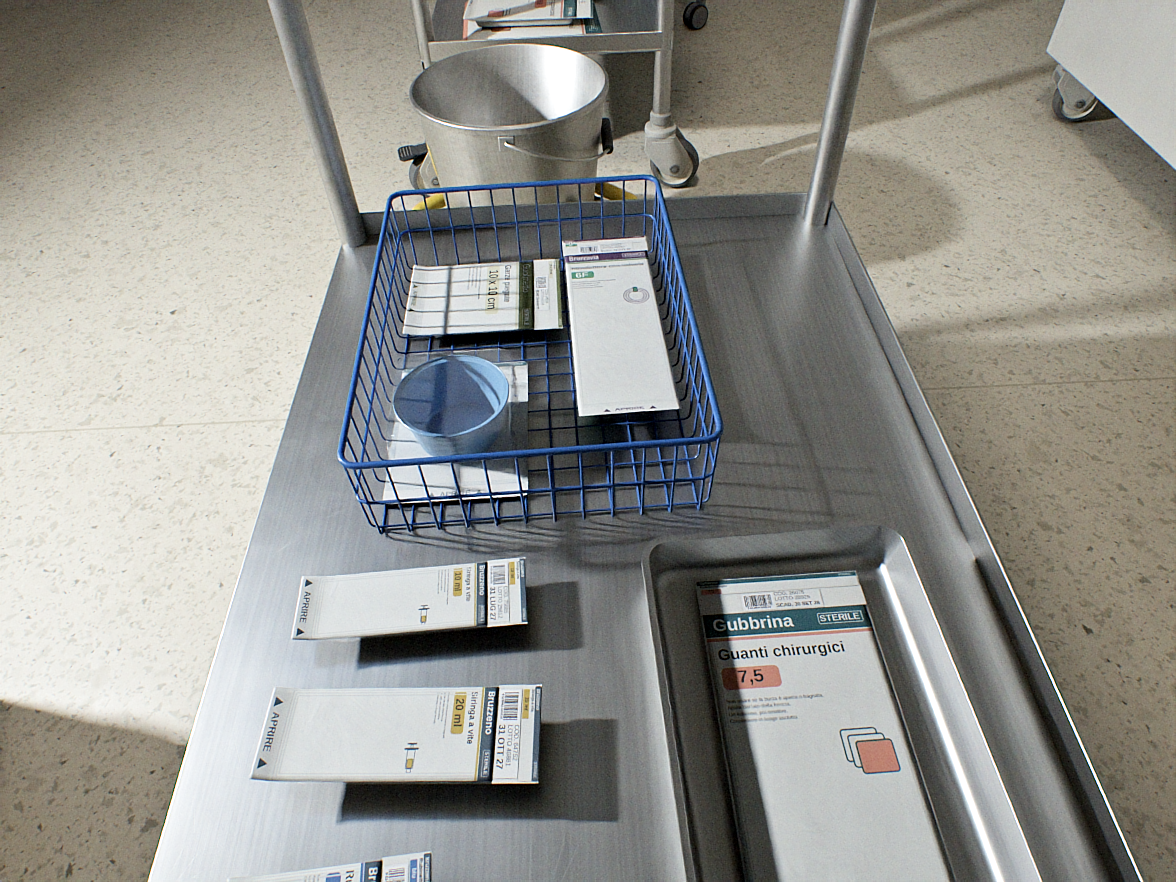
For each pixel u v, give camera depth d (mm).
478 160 1075
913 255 1403
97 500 1073
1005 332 1254
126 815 788
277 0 735
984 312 1289
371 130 1801
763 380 766
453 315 823
